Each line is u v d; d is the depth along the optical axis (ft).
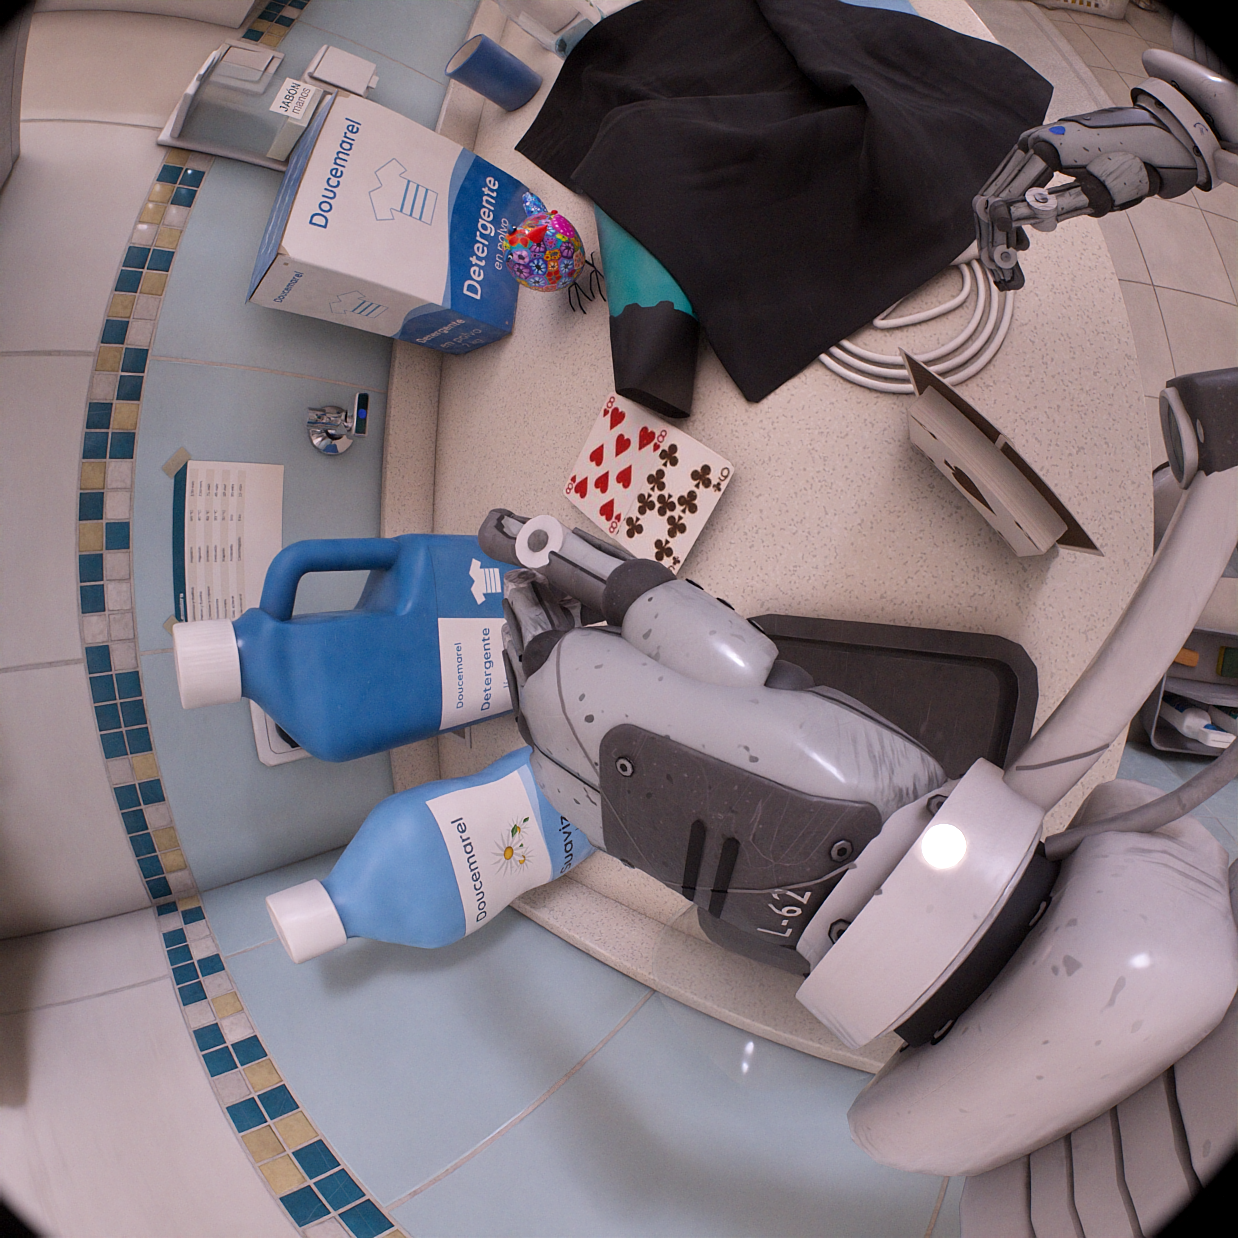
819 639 0.836
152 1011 0.563
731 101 0.685
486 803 0.974
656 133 0.693
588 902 1.266
